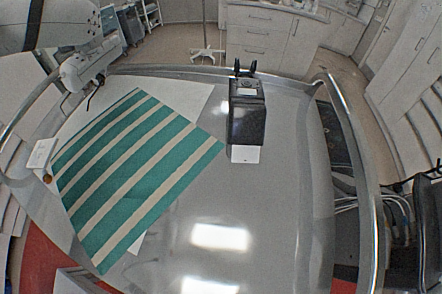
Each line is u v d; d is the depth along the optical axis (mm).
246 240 180
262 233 184
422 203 112
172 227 189
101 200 202
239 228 189
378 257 80
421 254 72
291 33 1116
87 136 269
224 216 197
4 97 482
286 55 1327
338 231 322
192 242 179
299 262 160
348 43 2032
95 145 256
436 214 92
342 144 1120
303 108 307
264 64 1480
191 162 239
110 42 290
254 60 246
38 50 689
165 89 339
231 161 235
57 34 98
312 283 141
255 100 229
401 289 77
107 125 281
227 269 161
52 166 227
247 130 223
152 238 180
